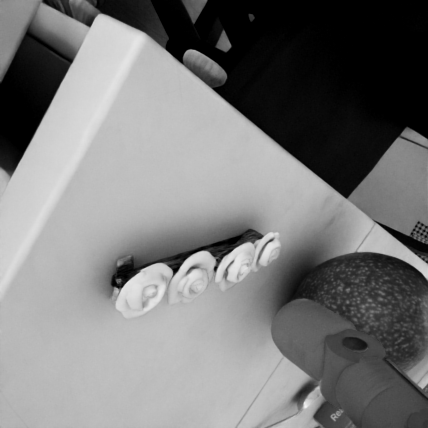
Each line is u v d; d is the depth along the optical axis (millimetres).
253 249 186
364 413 105
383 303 225
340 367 117
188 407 268
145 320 187
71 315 154
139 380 210
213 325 234
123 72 118
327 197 246
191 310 209
